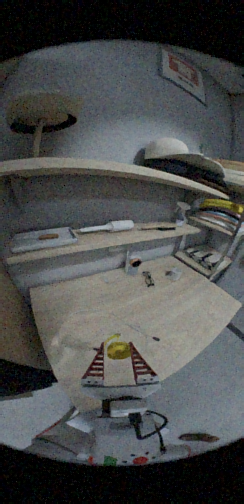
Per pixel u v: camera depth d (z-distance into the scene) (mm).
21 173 236
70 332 455
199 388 546
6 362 207
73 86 152
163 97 276
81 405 181
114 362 357
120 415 53
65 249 433
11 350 234
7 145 252
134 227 671
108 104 270
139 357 201
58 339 415
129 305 615
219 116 421
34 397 419
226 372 629
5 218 410
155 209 735
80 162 217
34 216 467
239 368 617
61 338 424
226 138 599
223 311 569
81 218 571
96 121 320
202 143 565
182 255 1061
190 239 1130
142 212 706
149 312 581
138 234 591
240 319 1233
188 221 910
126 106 296
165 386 632
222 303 623
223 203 687
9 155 282
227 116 427
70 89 163
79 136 345
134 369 168
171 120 400
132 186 585
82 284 715
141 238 570
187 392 534
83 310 563
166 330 491
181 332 478
